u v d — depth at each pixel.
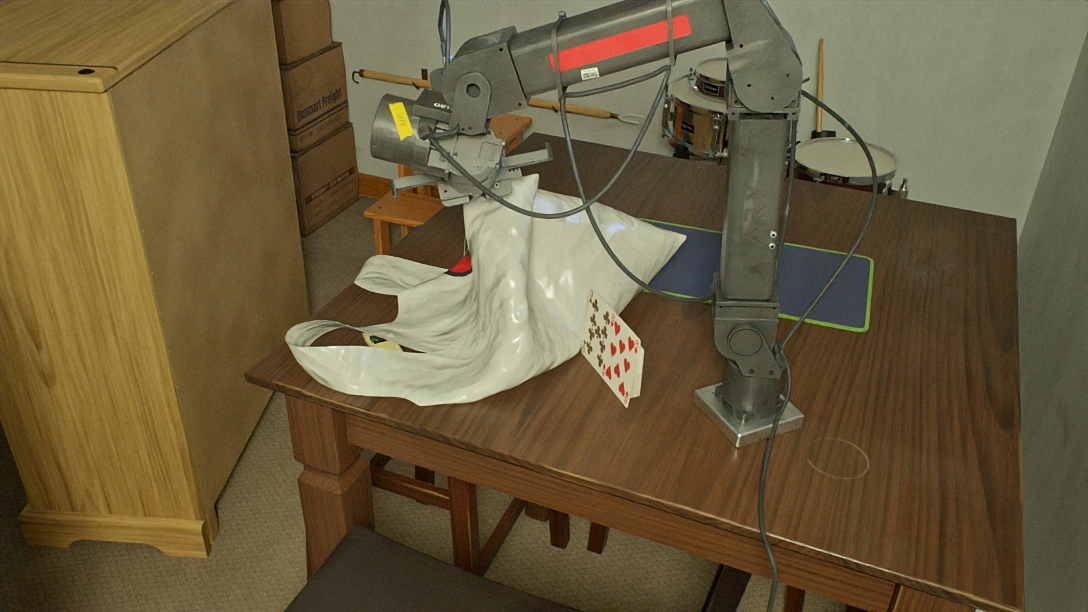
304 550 1.986
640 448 0.962
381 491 2.143
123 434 1.827
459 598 0.995
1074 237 1.863
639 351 1.002
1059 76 2.394
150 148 1.609
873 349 1.126
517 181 1.042
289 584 1.907
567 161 1.595
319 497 1.160
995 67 2.442
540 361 1.031
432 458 1.075
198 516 1.929
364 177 3.440
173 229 1.715
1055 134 2.429
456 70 0.819
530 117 2.876
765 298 0.905
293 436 1.123
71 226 1.590
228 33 1.915
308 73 3.010
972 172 2.590
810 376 1.076
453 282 1.180
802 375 1.077
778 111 0.805
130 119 1.535
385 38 3.138
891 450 0.968
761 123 0.815
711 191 1.503
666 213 1.431
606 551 2.002
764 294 0.902
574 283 1.111
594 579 1.935
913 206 1.471
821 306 1.201
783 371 0.961
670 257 1.182
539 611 0.985
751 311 0.908
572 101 2.972
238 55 1.974
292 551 1.983
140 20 1.703
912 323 1.178
